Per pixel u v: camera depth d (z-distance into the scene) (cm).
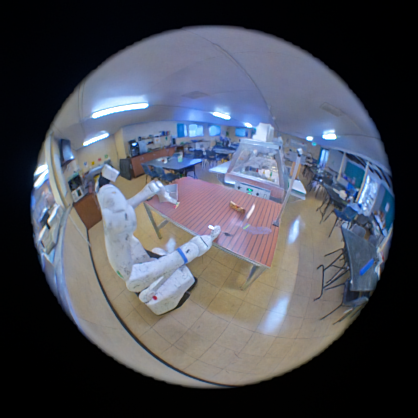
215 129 776.4
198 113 358.4
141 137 378.2
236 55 31.9
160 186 84.8
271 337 49.1
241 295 99.4
